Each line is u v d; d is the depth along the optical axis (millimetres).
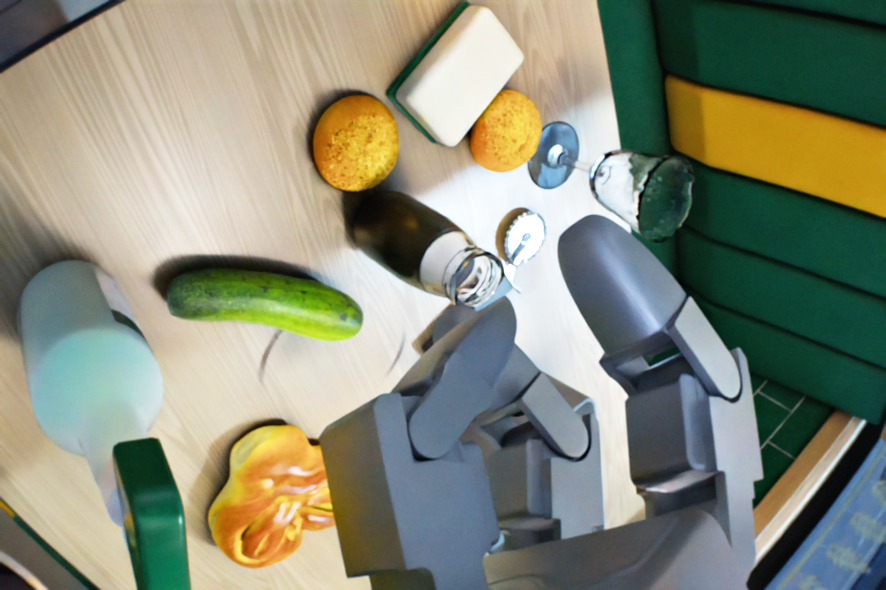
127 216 462
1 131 381
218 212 504
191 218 493
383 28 519
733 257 1279
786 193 1101
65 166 419
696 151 1199
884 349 1103
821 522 1203
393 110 557
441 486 138
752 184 1146
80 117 412
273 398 604
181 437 562
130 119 434
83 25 386
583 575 136
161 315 509
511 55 559
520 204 684
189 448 571
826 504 1213
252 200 517
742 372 169
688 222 1336
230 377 569
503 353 166
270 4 458
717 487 148
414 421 141
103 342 368
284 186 528
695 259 1376
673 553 129
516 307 742
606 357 174
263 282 517
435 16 541
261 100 487
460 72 537
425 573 130
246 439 592
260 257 541
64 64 390
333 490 150
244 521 585
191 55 441
